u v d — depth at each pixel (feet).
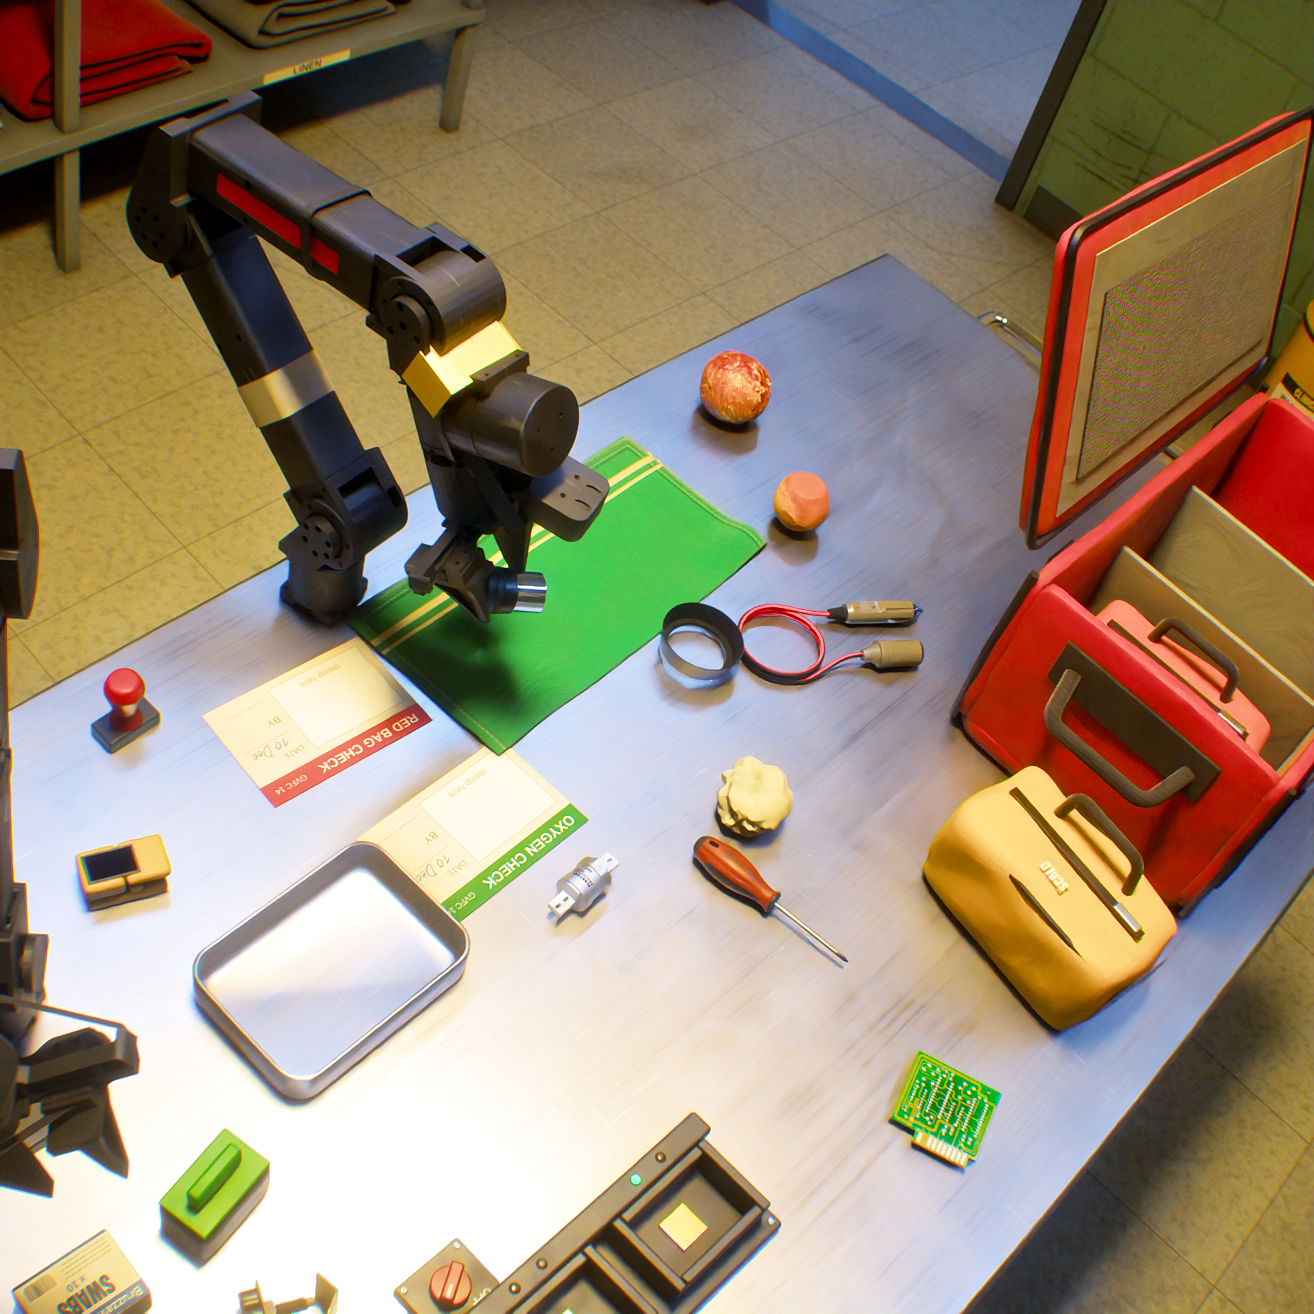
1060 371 3.732
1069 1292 6.505
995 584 4.954
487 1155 3.386
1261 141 4.152
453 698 4.136
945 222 11.625
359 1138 3.335
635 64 12.015
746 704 4.389
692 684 4.386
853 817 4.232
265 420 3.831
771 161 11.559
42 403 8.257
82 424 8.233
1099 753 4.174
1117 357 3.901
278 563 4.291
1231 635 4.334
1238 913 4.352
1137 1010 4.057
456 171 10.509
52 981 3.367
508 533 3.573
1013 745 4.385
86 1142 2.265
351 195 3.408
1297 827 4.622
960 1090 3.749
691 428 5.059
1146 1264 6.672
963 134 12.581
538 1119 3.471
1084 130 11.232
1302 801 4.697
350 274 3.360
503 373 3.352
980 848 3.895
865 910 4.051
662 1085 3.600
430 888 3.772
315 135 10.408
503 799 3.987
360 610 4.243
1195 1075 7.377
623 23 12.409
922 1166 3.625
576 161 10.928
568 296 9.920
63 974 3.385
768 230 10.951
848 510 4.998
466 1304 3.136
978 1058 3.850
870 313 5.711
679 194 10.969
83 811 3.656
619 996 3.721
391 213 3.399
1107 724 4.098
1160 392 4.226
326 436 3.856
